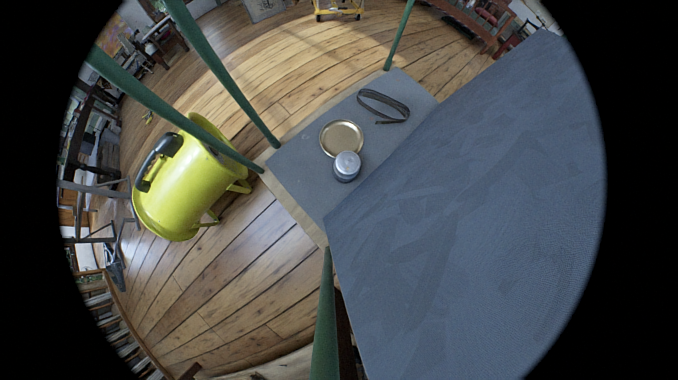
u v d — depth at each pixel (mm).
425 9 1233
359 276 115
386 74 650
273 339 564
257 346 544
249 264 651
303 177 551
